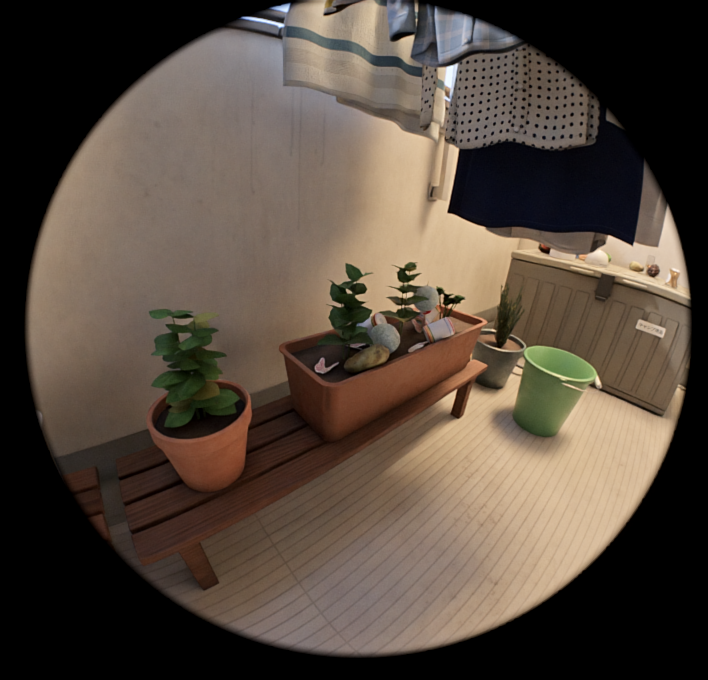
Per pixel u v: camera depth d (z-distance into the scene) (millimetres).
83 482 454
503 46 302
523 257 1431
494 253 1718
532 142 448
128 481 486
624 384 1185
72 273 507
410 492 759
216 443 435
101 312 569
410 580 549
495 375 1217
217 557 555
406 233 1132
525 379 985
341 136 803
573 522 664
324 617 471
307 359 681
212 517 452
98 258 534
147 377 682
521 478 810
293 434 655
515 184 633
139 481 491
